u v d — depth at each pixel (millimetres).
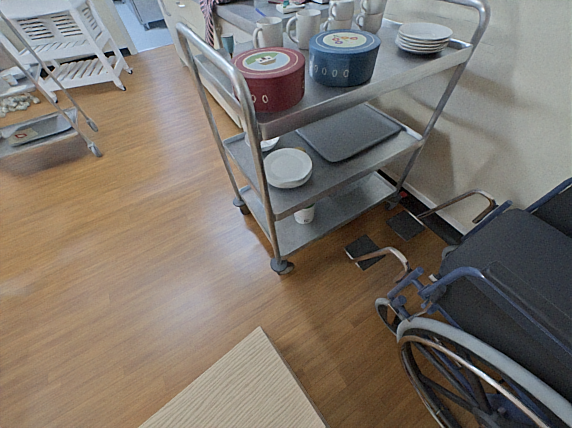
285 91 498
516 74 725
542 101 702
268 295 1117
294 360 950
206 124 2063
